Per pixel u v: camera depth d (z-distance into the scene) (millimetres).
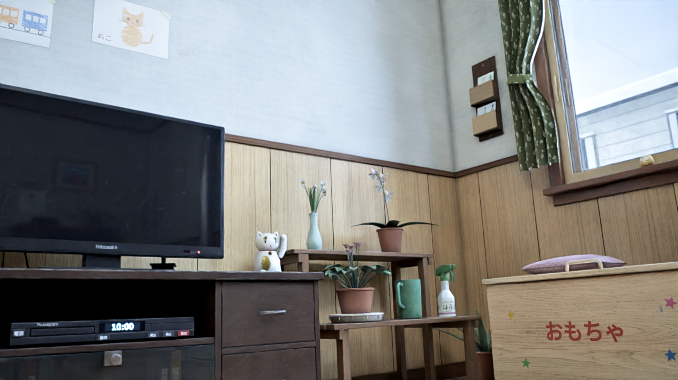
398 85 2898
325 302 2344
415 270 2703
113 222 1605
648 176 2170
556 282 1833
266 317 1617
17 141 1478
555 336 1815
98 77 1946
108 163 1629
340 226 2475
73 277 1304
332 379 2287
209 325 1548
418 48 3060
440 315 2193
